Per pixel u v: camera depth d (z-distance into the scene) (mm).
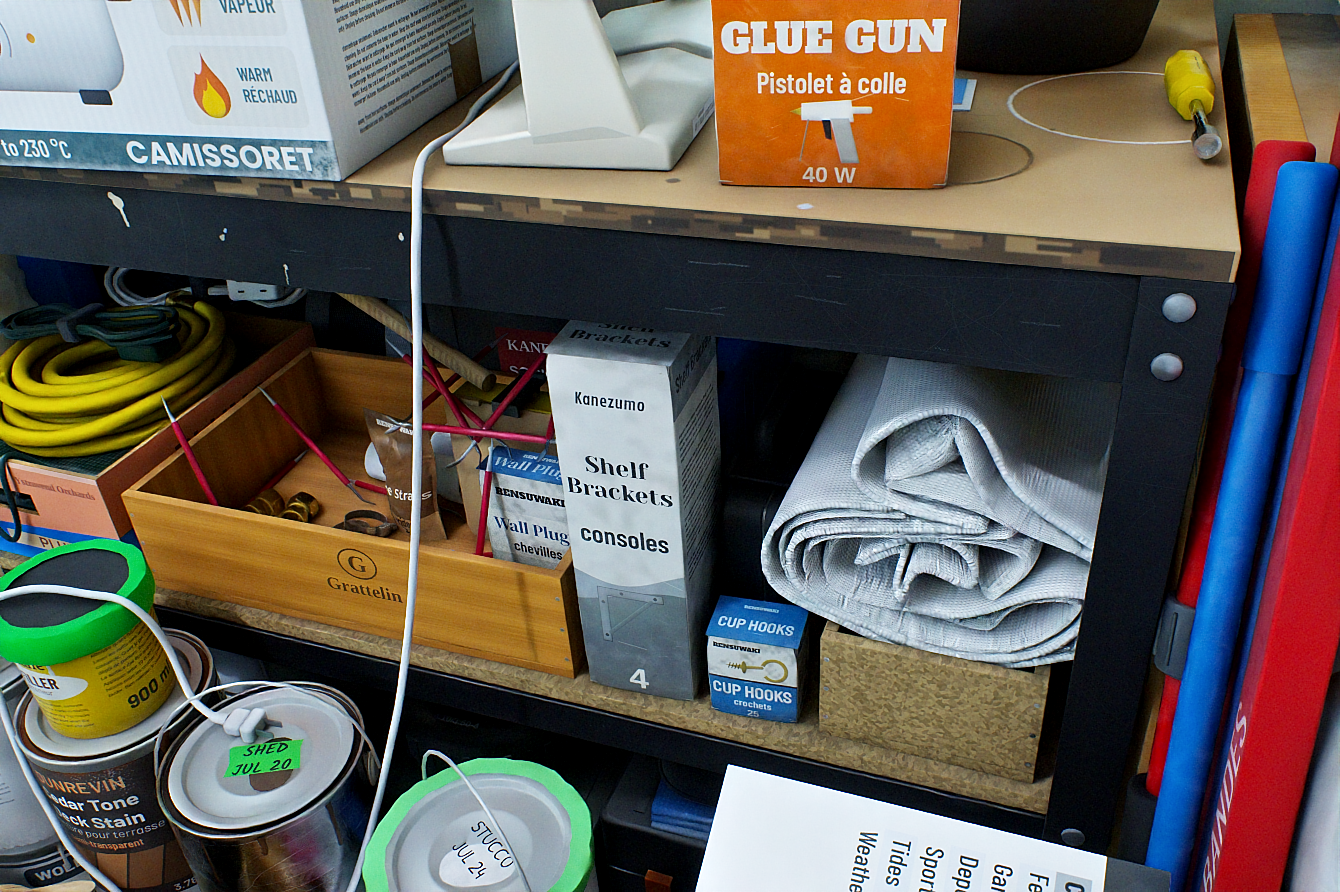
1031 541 780
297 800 896
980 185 674
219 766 939
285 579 1037
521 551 1030
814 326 689
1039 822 846
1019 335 646
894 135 658
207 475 1147
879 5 622
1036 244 611
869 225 639
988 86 840
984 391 792
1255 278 634
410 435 1078
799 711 916
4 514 1143
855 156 670
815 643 991
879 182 676
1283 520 608
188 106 750
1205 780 682
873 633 855
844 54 639
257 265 824
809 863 611
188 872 1041
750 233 668
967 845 598
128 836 995
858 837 612
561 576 915
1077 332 633
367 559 982
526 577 924
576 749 1263
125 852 1006
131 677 962
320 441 1307
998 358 658
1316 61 892
